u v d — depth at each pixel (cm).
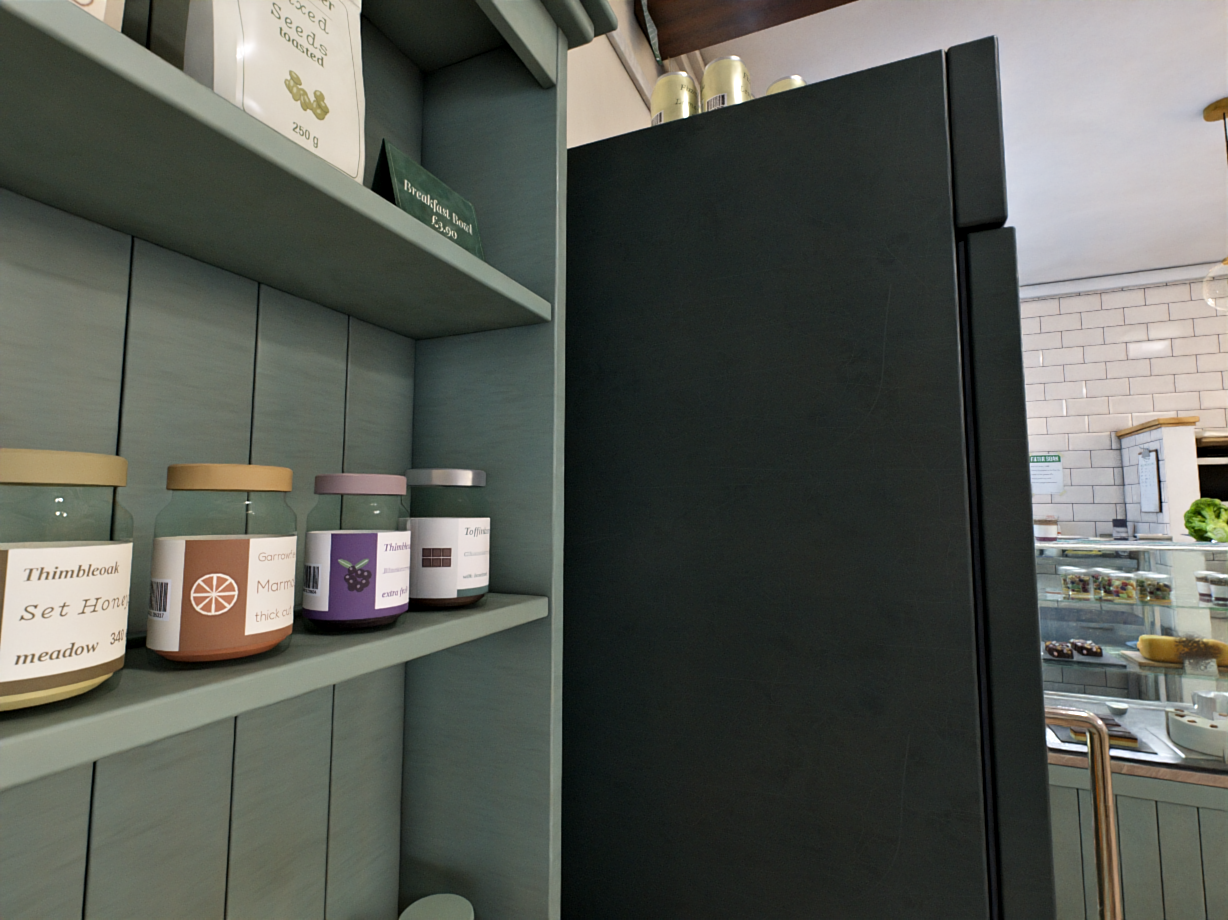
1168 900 167.9
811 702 60.5
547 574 60.5
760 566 63.5
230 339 49.5
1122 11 165.6
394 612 43.2
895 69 62.2
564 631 72.0
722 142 69.1
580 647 71.0
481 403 65.4
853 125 63.4
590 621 70.7
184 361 46.2
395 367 66.6
